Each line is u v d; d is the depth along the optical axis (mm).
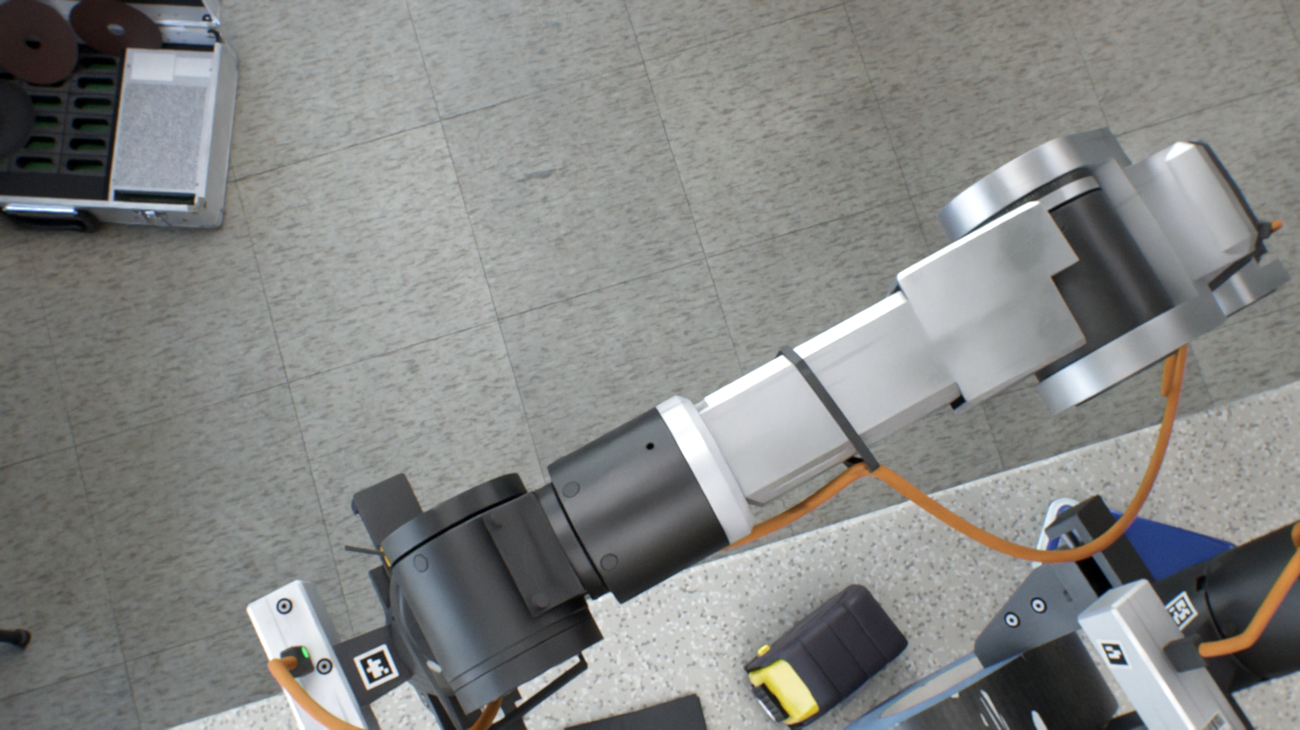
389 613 626
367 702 597
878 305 530
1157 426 913
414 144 2066
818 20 2095
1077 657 720
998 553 898
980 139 2062
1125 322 530
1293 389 915
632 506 505
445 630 507
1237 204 580
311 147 2067
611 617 893
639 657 889
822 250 2035
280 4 2106
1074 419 1990
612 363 2008
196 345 2017
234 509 1976
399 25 2099
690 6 2101
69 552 1967
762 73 2082
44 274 2036
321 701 593
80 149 2056
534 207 2049
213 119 1978
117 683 1936
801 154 2060
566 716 883
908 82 2078
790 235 2039
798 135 2065
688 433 511
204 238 2044
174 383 2007
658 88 2079
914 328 524
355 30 2098
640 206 2048
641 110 2073
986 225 530
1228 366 2001
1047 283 523
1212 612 621
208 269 2036
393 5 2104
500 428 1993
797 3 2100
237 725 883
